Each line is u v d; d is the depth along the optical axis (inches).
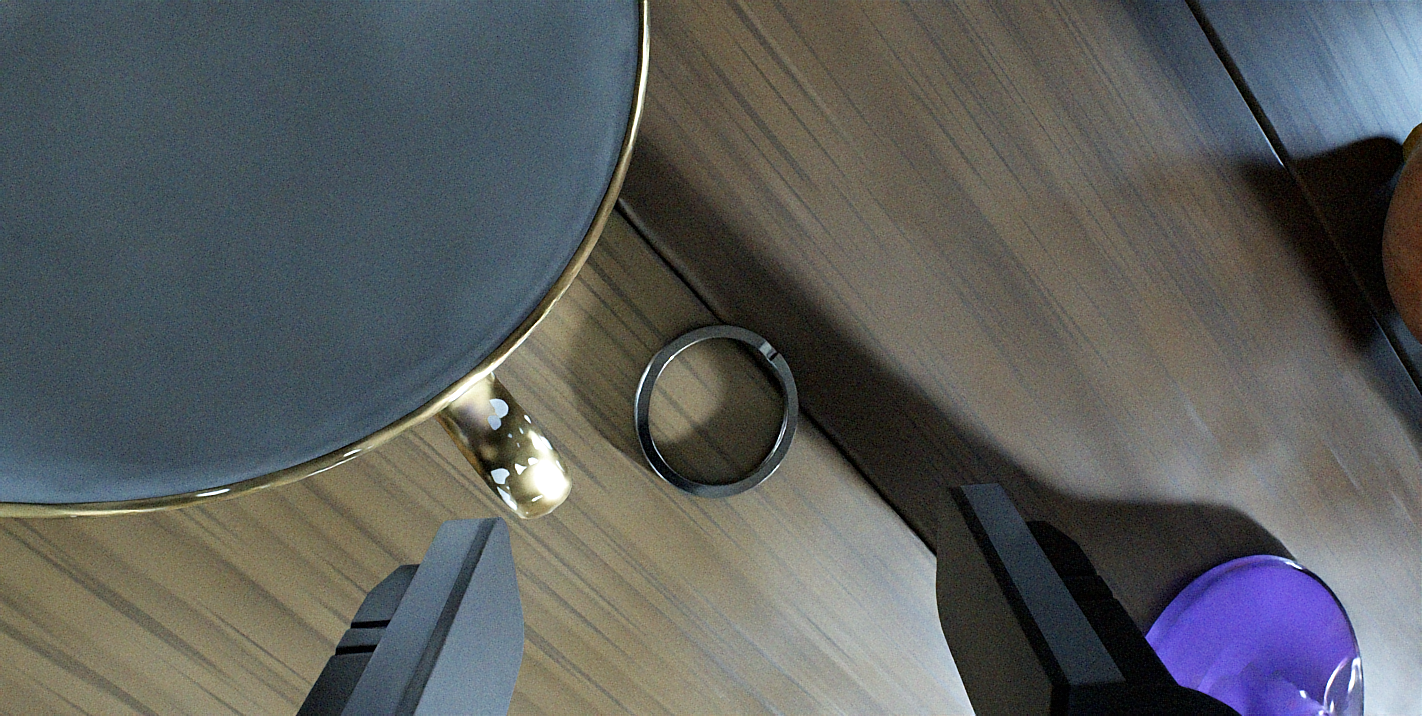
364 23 4.92
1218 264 7.95
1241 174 8.01
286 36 4.81
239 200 4.76
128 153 4.56
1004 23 6.91
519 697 5.65
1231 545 8.17
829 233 6.38
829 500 6.48
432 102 4.95
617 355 5.80
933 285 6.75
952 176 6.78
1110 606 3.48
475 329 3.86
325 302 4.62
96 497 2.92
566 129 4.25
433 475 5.39
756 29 6.09
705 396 6.06
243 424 3.74
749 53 6.08
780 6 6.16
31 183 4.31
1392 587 9.14
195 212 4.68
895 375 6.65
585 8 4.06
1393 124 8.83
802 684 6.45
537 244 4.04
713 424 6.09
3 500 2.82
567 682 5.77
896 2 6.52
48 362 3.85
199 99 4.67
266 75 4.78
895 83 6.55
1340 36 8.46
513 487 3.74
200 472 3.17
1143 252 7.58
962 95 6.78
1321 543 8.67
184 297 4.48
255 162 4.78
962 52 6.77
